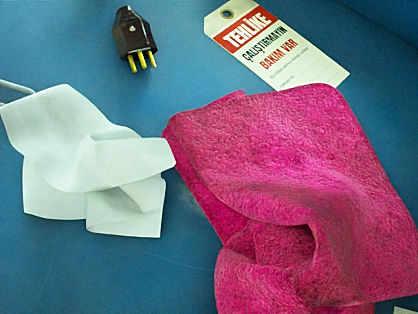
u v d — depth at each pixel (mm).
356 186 427
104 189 358
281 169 423
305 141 445
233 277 342
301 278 321
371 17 536
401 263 379
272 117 452
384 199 424
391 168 451
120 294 374
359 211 389
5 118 362
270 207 352
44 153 380
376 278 360
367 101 485
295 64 495
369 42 523
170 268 388
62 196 405
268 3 534
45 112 396
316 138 450
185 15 513
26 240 385
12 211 395
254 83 480
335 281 322
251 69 487
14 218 393
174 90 467
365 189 429
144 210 389
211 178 402
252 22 516
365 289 351
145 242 396
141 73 472
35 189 405
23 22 490
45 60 469
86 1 510
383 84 497
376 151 458
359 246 375
